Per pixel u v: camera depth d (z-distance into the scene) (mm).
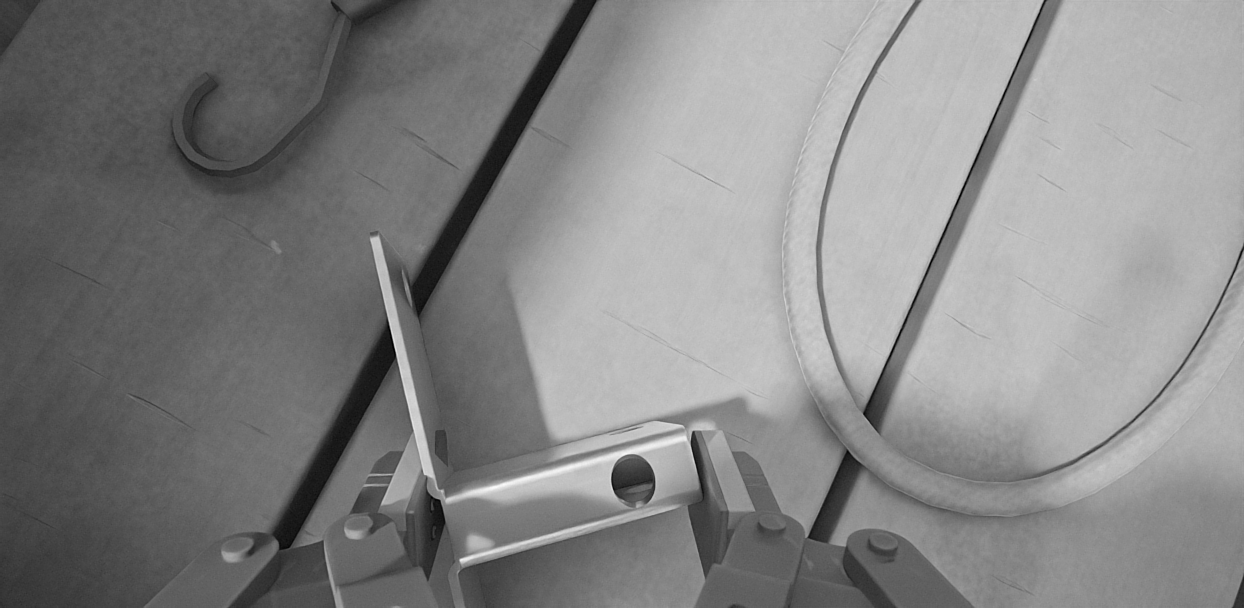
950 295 212
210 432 184
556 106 204
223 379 186
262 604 123
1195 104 229
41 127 187
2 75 187
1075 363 214
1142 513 212
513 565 189
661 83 209
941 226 214
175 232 188
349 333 191
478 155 200
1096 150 223
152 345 184
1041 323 214
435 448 163
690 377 200
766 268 206
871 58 208
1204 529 213
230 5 196
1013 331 213
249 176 192
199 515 181
